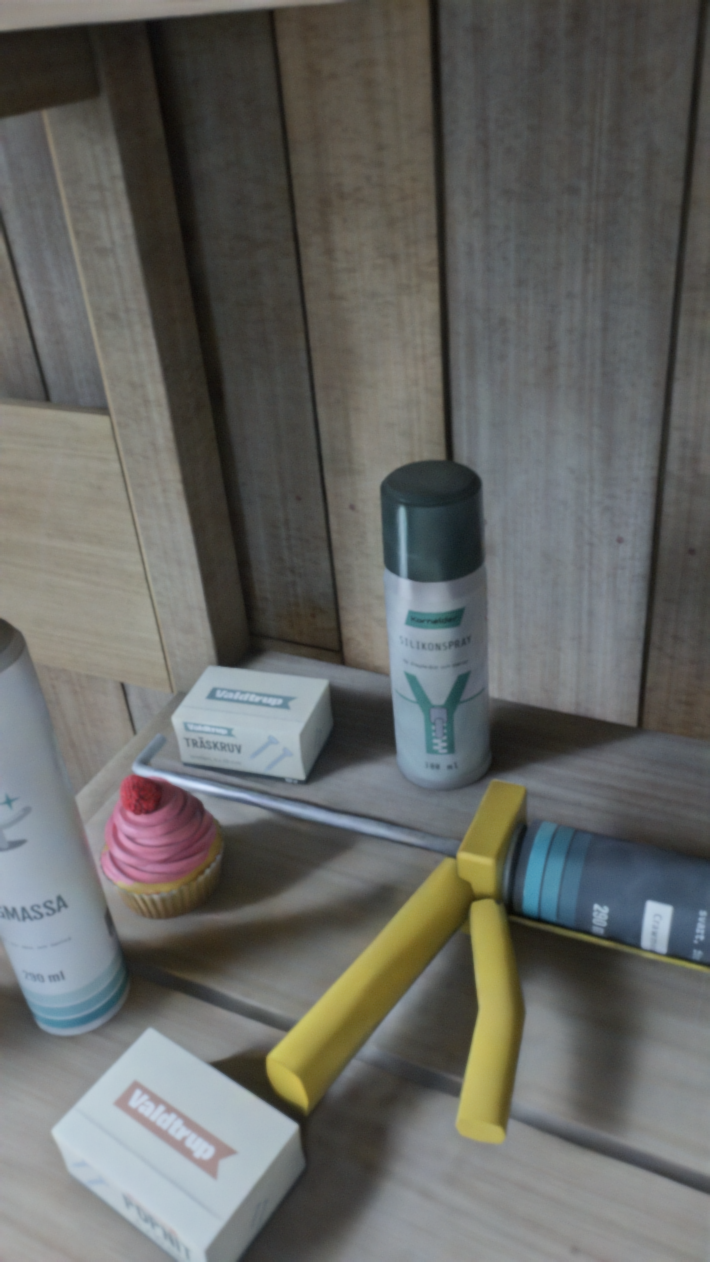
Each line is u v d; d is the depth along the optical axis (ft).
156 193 1.868
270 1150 1.295
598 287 1.842
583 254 1.823
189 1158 1.295
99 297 1.941
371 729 2.160
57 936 1.473
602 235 1.792
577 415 1.987
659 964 1.604
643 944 1.553
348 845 1.878
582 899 1.563
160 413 2.027
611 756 2.024
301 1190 1.354
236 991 1.628
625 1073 1.455
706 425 1.880
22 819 1.353
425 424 2.130
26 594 2.768
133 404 2.045
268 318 2.167
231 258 2.130
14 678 1.273
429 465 1.765
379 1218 1.316
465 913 1.606
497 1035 1.387
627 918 1.539
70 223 2.068
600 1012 1.541
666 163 1.690
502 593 2.285
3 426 2.463
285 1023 1.595
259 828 1.936
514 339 1.961
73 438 2.382
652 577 2.131
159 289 1.922
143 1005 1.621
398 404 2.133
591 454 2.017
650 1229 1.278
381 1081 1.476
